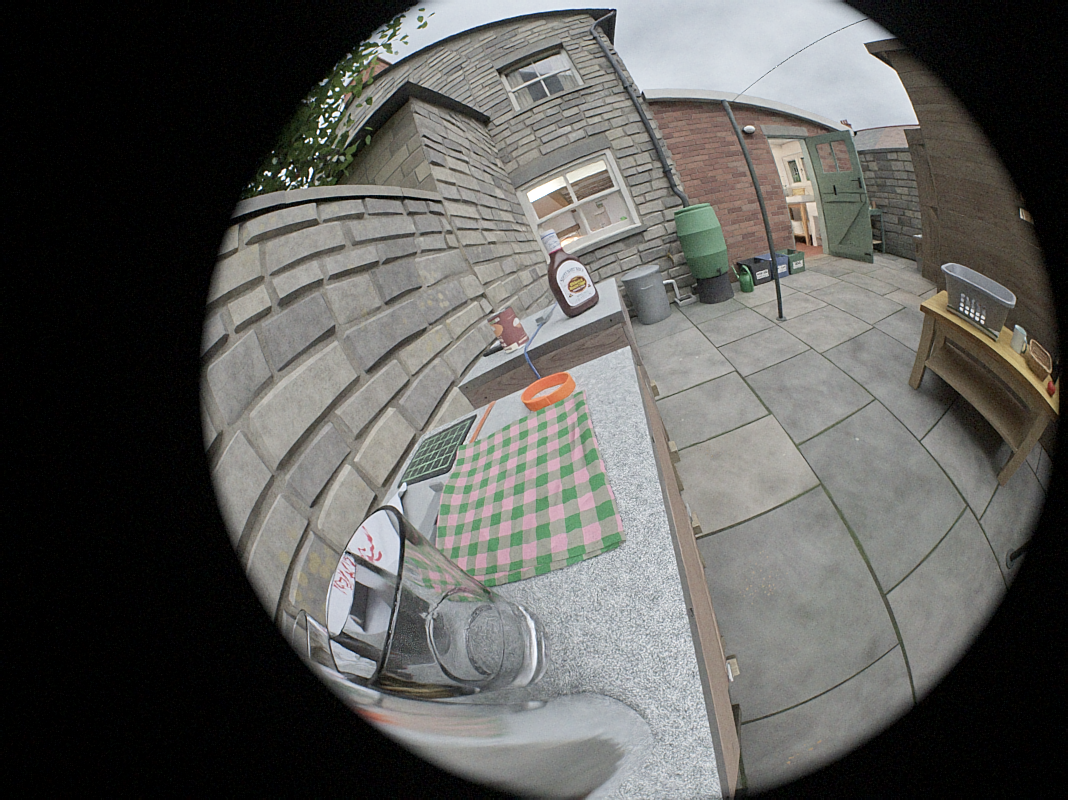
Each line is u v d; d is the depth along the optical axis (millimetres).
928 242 1058
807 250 3286
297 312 195
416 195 670
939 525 295
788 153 2930
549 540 145
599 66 1278
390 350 548
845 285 1914
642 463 183
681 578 109
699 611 123
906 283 1471
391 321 558
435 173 791
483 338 1141
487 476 224
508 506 182
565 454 214
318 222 204
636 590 106
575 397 278
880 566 382
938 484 402
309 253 201
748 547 719
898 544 389
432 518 178
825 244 2788
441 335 823
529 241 2245
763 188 2289
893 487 557
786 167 3353
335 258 312
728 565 694
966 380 415
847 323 1454
